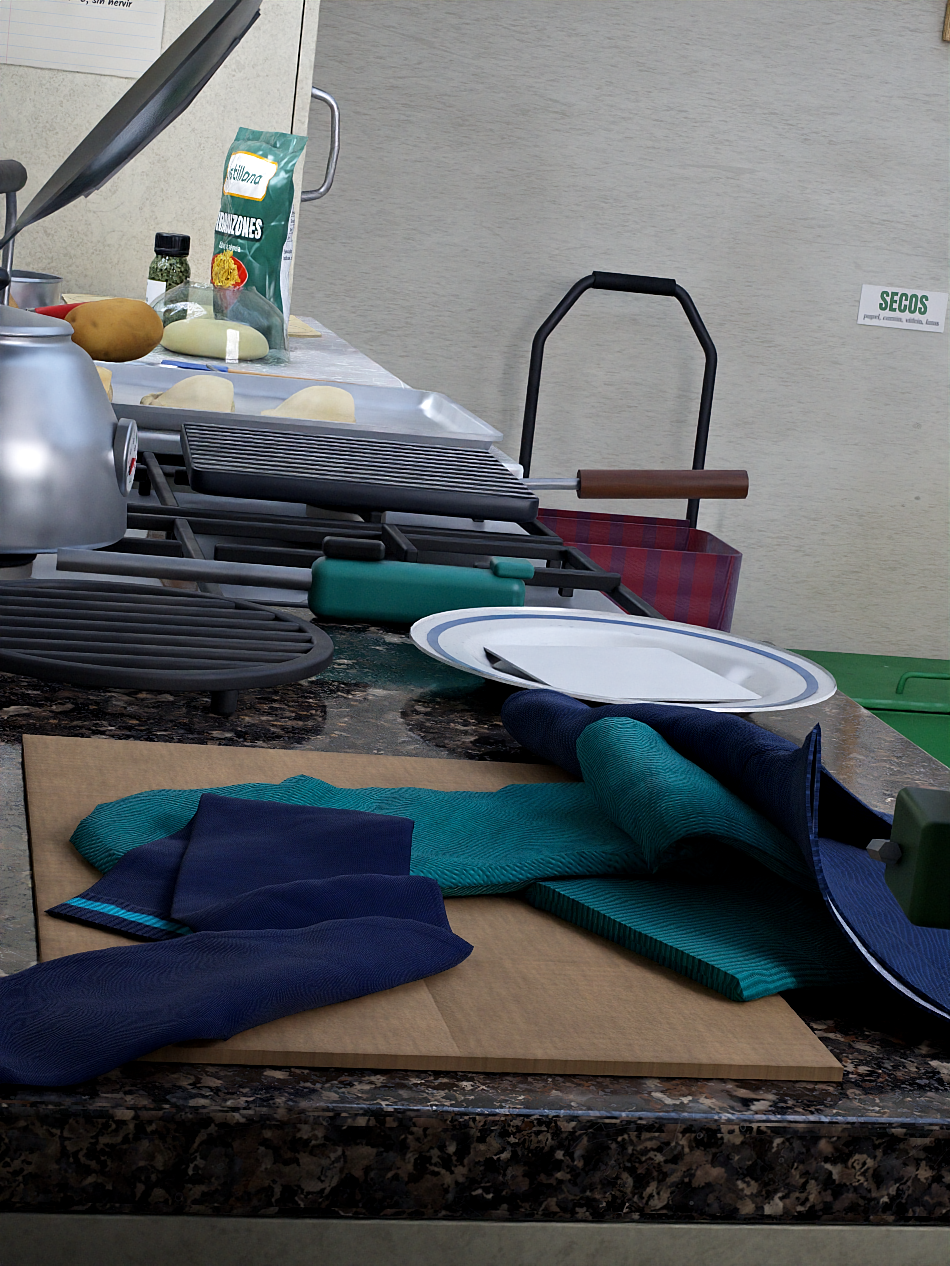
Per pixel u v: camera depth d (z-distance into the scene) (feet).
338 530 4.829
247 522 4.796
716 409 12.030
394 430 5.900
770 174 11.827
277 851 2.414
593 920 2.418
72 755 2.852
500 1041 2.108
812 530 12.268
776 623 12.337
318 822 2.457
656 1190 2.034
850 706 3.670
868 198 11.951
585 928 2.435
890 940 2.313
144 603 3.583
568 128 11.582
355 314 11.572
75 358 4.194
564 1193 2.018
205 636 3.410
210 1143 1.946
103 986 2.094
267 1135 1.954
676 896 2.484
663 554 10.988
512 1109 2.005
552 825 2.657
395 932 2.229
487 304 11.688
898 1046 2.251
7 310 4.205
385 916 2.259
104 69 9.197
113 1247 1.954
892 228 12.009
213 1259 1.973
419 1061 2.057
